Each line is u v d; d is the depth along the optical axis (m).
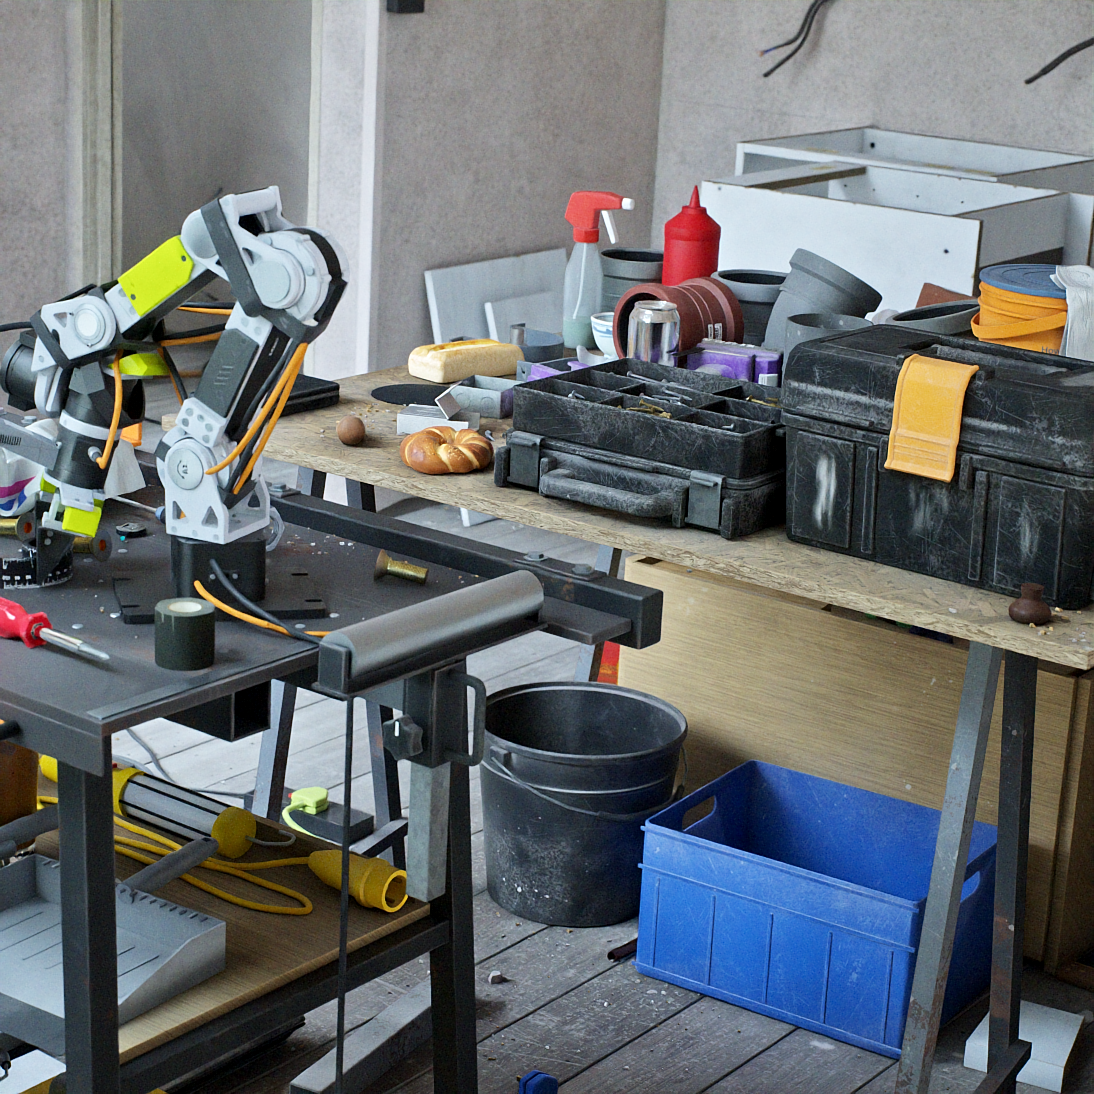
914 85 5.385
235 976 2.241
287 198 6.609
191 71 6.736
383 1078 2.953
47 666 2.016
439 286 5.244
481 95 5.262
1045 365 2.458
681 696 3.600
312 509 2.443
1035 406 2.324
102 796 1.994
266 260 2.056
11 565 2.204
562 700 3.566
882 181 4.750
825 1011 3.102
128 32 6.857
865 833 3.359
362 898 2.382
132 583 2.214
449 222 5.267
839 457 2.469
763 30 5.593
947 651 3.306
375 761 3.344
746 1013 3.166
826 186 5.326
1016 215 4.351
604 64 5.595
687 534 2.551
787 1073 3.017
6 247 5.510
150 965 2.247
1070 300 2.692
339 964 2.153
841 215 4.274
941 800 3.359
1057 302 2.708
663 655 3.606
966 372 2.362
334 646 1.973
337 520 2.423
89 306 2.144
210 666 2.036
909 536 2.448
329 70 5.049
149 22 6.799
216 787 3.812
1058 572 2.346
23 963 2.237
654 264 3.430
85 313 2.147
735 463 2.528
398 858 3.413
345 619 2.175
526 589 2.145
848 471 2.467
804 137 5.209
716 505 2.535
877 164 4.843
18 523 2.336
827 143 5.291
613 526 2.566
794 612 3.447
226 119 6.690
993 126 5.288
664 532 2.554
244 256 2.066
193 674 2.015
